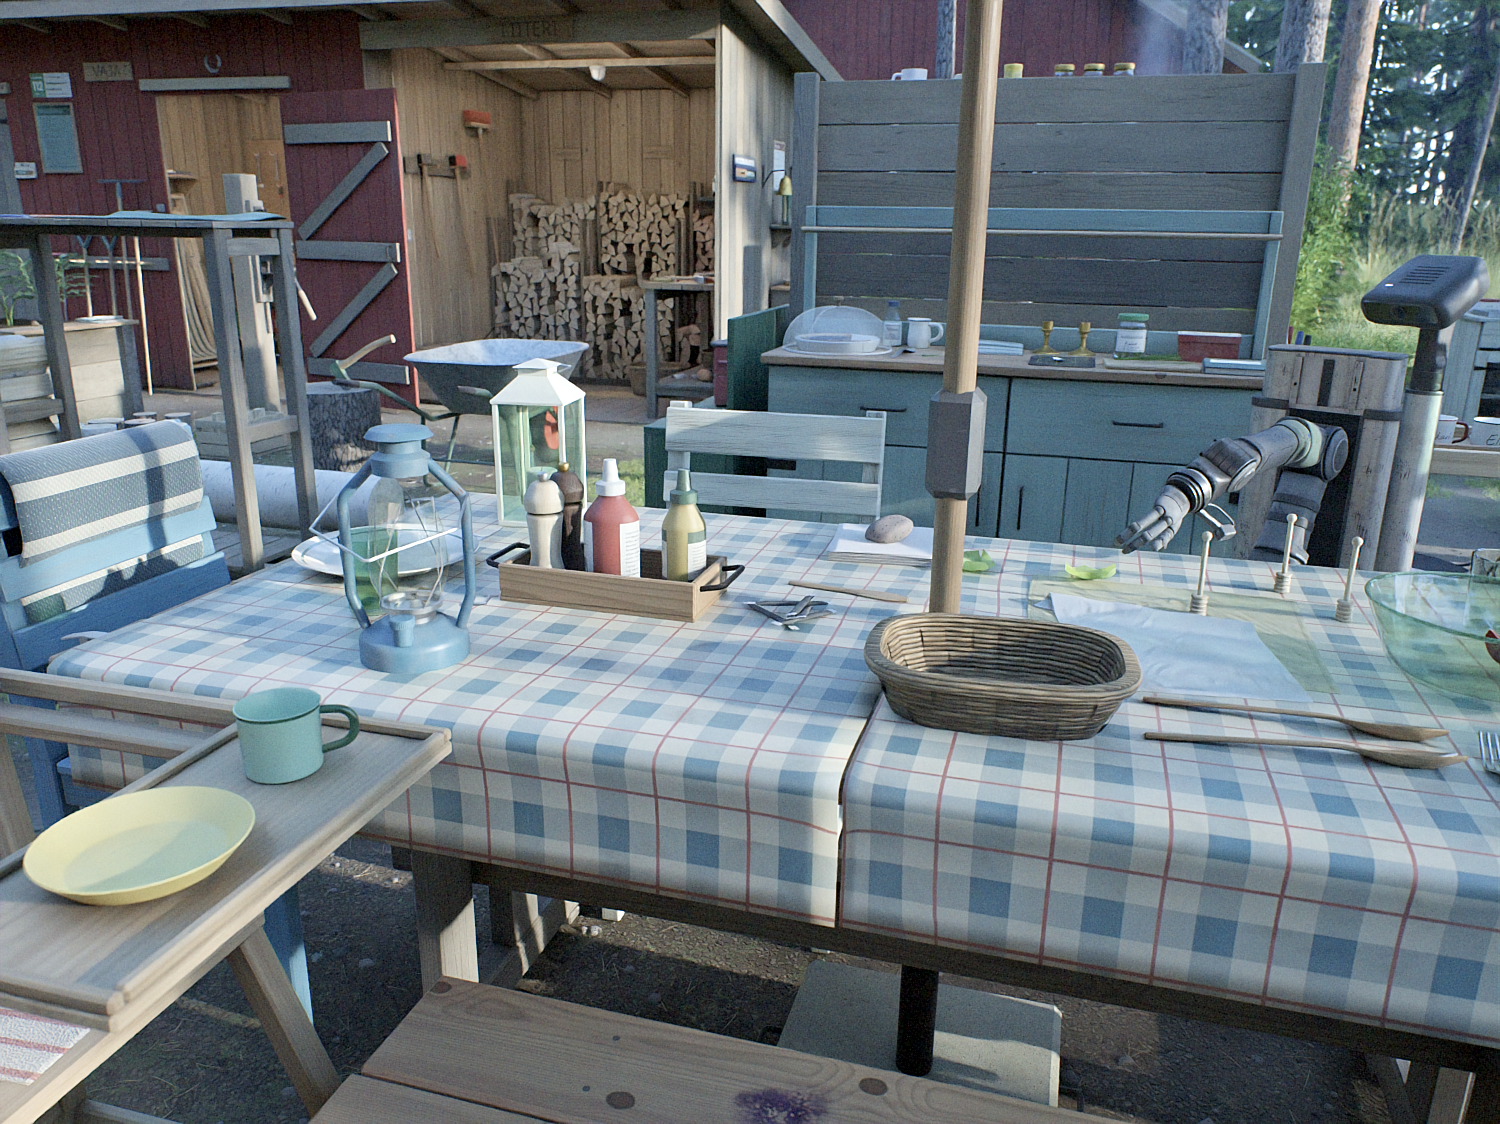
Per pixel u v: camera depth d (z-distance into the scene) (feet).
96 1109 4.432
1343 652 4.373
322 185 23.204
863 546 5.506
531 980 6.166
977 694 3.492
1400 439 5.747
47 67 24.713
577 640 4.372
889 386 10.274
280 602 4.747
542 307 27.965
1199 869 3.074
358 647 4.253
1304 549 6.021
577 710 3.721
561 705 3.756
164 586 6.047
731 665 4.149
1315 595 5.041
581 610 4.708
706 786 3.435
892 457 10.448
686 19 20.656
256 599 4.779
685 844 3.545
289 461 18.937
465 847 3.792
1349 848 2.984
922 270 11.629
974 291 4.175
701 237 27.457
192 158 29.792
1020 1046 5.366
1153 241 10.947
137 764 4.123
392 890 6.968
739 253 22.732
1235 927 3.112
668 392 23.463
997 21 3.921
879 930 3.432
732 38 21.068
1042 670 4.019
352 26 22.486
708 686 3.951
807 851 3.424
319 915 6.707
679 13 20.661
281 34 22.958
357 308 23.505
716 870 3.536
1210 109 10.503
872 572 5.282
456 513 6.204
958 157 4.077
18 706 3.736
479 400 16.428
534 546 4.767
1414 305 5.362
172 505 6.074
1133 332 10.330
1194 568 5.388
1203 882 3.091
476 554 5.467
